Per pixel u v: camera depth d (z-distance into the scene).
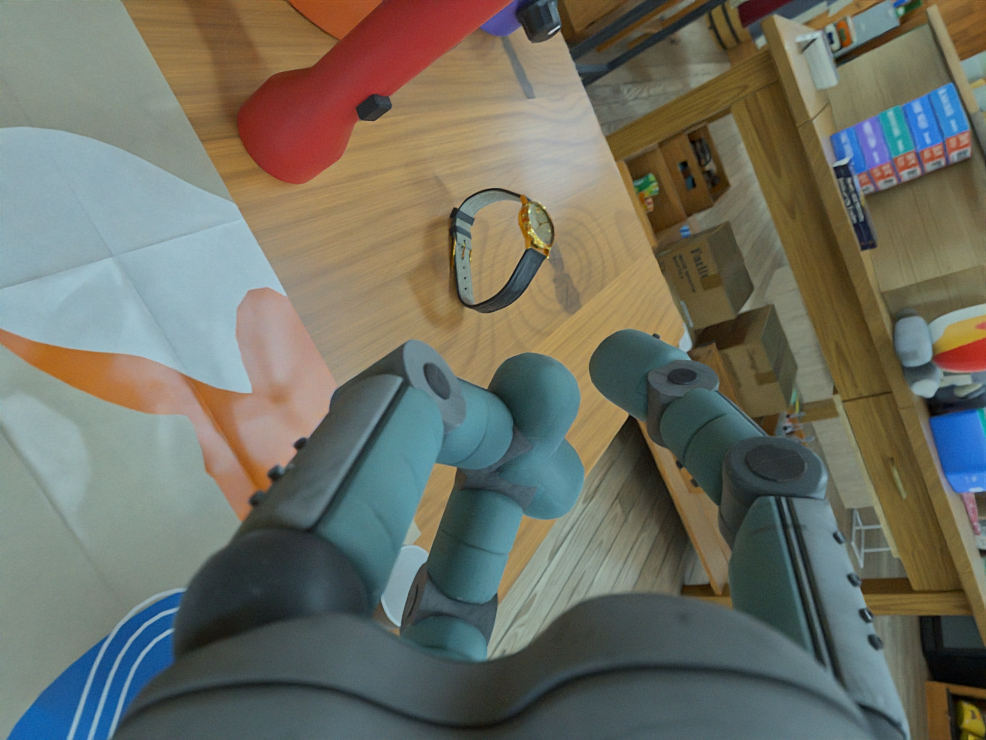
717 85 1.473
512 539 0.170
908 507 1.646
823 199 1.409
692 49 4.467
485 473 0.166
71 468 0.173
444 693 0.066
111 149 0.204
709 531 2.127
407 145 0.328
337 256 0.270
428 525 0.271
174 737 0.057
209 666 0.062
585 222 0.473
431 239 0.324
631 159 2.151
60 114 0.195
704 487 0.154
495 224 0.375
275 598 0.070
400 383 0.120
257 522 0.083
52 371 0.175
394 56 0.208
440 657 0.076
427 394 0.123
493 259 0.363
